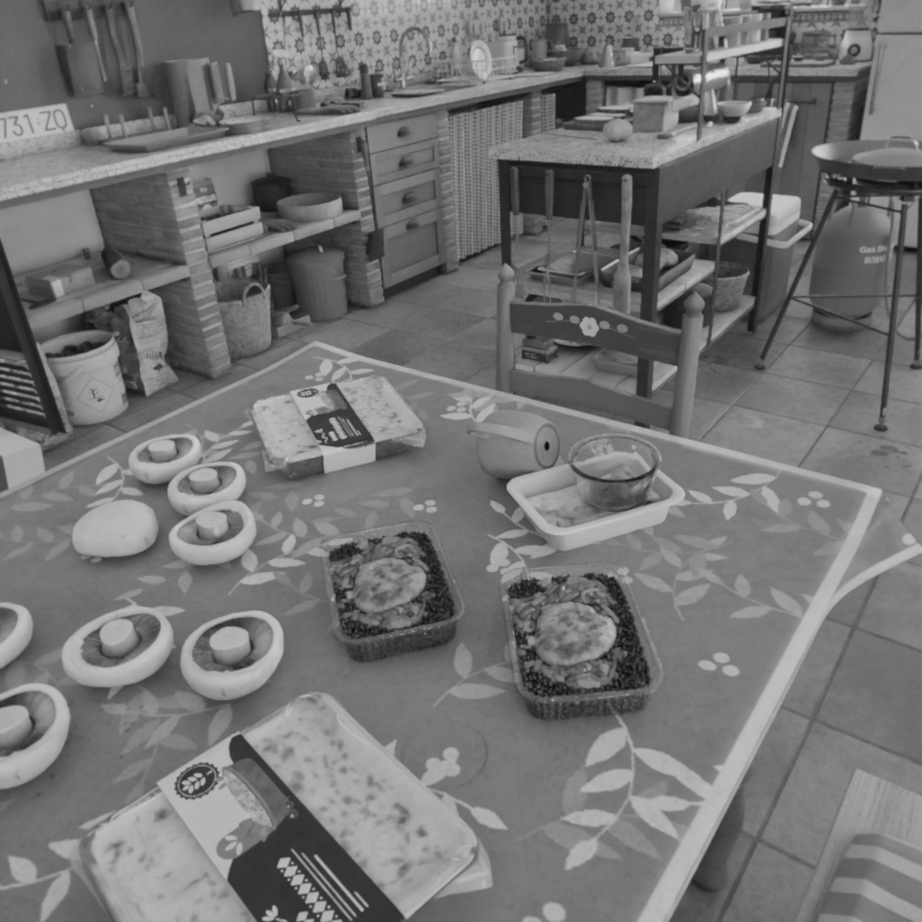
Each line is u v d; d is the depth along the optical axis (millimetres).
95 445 2867
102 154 2886
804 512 934
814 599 797
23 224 3095
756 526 922
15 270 3117
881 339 3257
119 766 679
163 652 756
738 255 3409
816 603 792
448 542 936
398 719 707
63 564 945
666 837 583
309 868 541
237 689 711
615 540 918
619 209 2362
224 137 3059
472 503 1005
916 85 3878
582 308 1302
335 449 1064
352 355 1440
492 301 3964
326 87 4122
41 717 690
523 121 4705
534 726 690
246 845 559
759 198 3502
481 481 1050
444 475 1069
